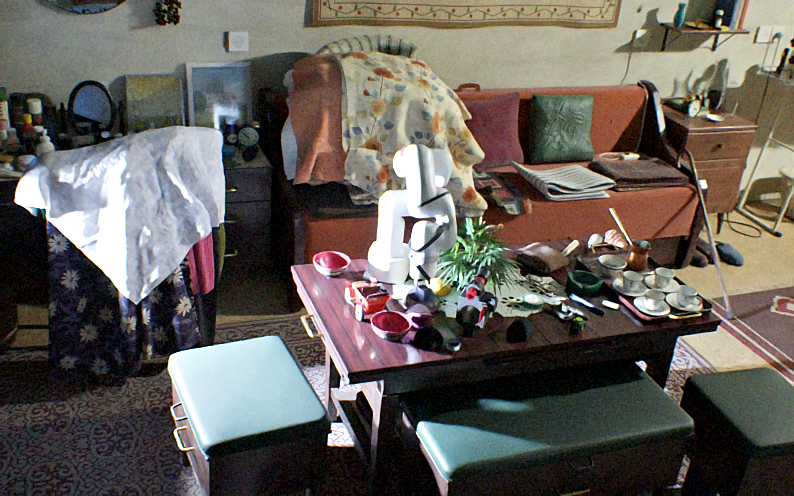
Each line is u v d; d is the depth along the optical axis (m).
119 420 2.953
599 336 2.573
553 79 4.382
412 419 2.479
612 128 4.452
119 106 3.588
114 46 3.571
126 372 3.022
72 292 2.911
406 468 2.597
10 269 3.315
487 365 2.462
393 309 2.605
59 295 2.891
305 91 3.339
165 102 3.706
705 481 2.801
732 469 2.572
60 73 3.545
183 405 2.461
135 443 2.859
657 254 4.277
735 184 4.600
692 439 2.751
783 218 5.054
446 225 2.410
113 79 3.629
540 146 4.188
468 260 2.727
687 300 2.737
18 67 3.479
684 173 4.254
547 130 4.182
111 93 3.652
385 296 2.494
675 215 4.149
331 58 3.460
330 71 3.362
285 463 2.421
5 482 2.653
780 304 4.111
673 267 4.365
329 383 2.955
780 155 5.178
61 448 2.807
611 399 2.596
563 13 4.223
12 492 2.619
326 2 3.779
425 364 2.379
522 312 2.655
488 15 4.083
